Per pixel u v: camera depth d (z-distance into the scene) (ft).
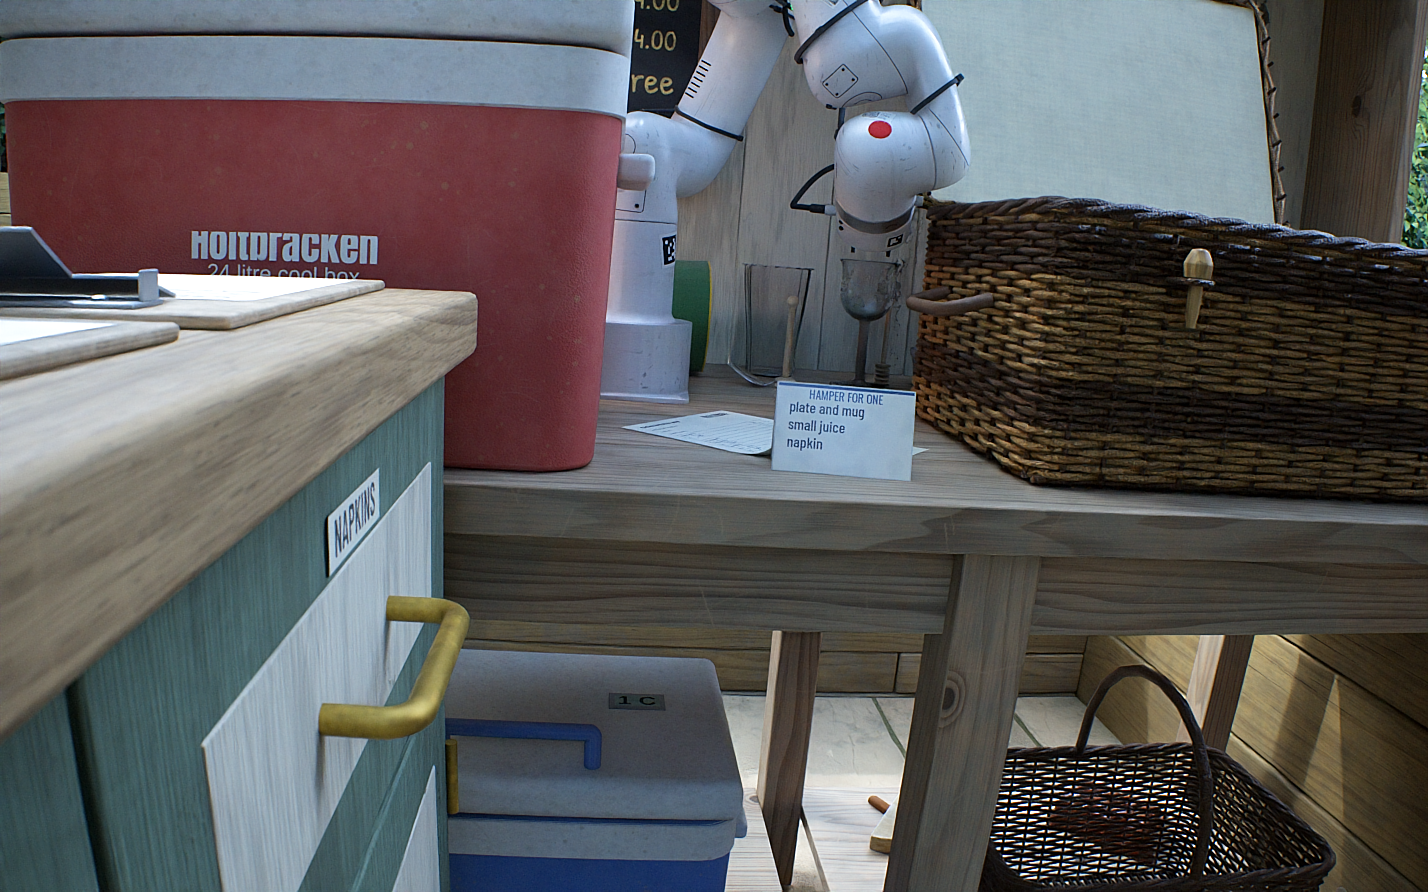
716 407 3.063
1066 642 6.906
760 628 2.216
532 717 3.147
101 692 0.519
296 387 0.730
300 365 0.749
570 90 1.844
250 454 0.637
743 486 2.068
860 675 6.828
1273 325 2.210
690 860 2.881
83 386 0.564
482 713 3.143
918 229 4.121
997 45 3.261
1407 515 2.238
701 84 3.278
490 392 1.995
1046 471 2.252
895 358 4.243
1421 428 2.313
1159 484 2.283
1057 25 3.295
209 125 1.803
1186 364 2.233
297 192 1.855
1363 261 2.194
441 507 1.736
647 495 1.973
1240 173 3.324
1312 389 2.255
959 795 2.296
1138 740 6.102
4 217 11.237
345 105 1.819
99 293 1.011
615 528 1.984
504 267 1.931
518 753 2.912
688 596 2.183
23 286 0.969
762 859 4.105
